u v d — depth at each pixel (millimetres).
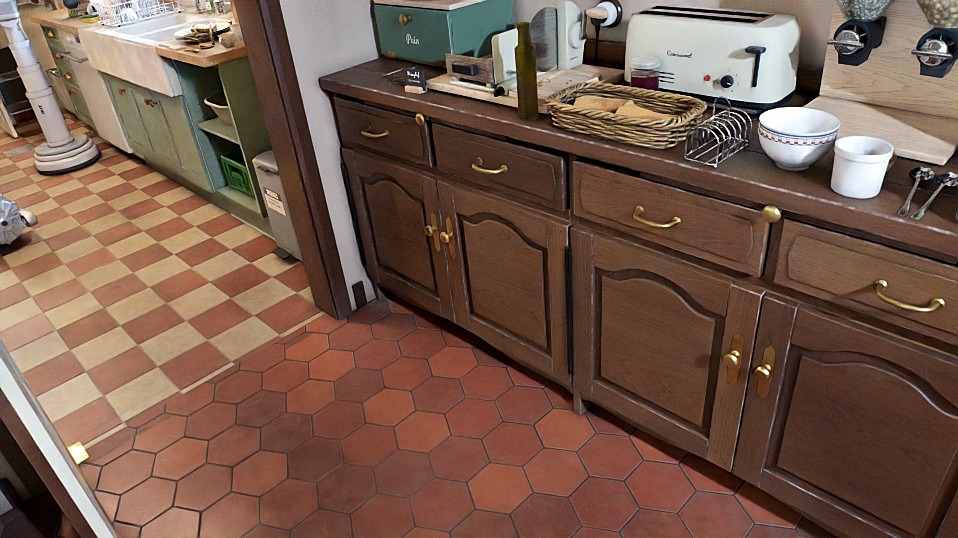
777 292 1294
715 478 1720
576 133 1468
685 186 1315
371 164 2137
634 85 1539
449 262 2061
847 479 1343
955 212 1030
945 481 1193
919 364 1125
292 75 2030
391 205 2166
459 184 1882
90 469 1950
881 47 1339
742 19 1445
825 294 1200
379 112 1976
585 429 1913
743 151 1304
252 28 1971
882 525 1338
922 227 1008
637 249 1490
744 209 1244
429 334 2373
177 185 3822
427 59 2045
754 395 1422
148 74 3073
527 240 1760
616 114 1360
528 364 2037
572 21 1746
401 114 1903
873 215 1055
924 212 1035
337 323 2484
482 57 2049
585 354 1779
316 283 2486
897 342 1142
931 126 1276
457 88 1761
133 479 1902
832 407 1295
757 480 1526
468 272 2030
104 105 3990
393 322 2456
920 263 1052
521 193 1681
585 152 1441
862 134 1271
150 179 3949
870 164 1057
